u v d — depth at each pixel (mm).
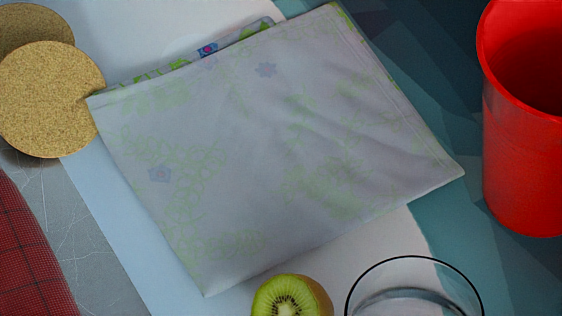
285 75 972
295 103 961
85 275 905
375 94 967
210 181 932
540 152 830
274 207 923
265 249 901
